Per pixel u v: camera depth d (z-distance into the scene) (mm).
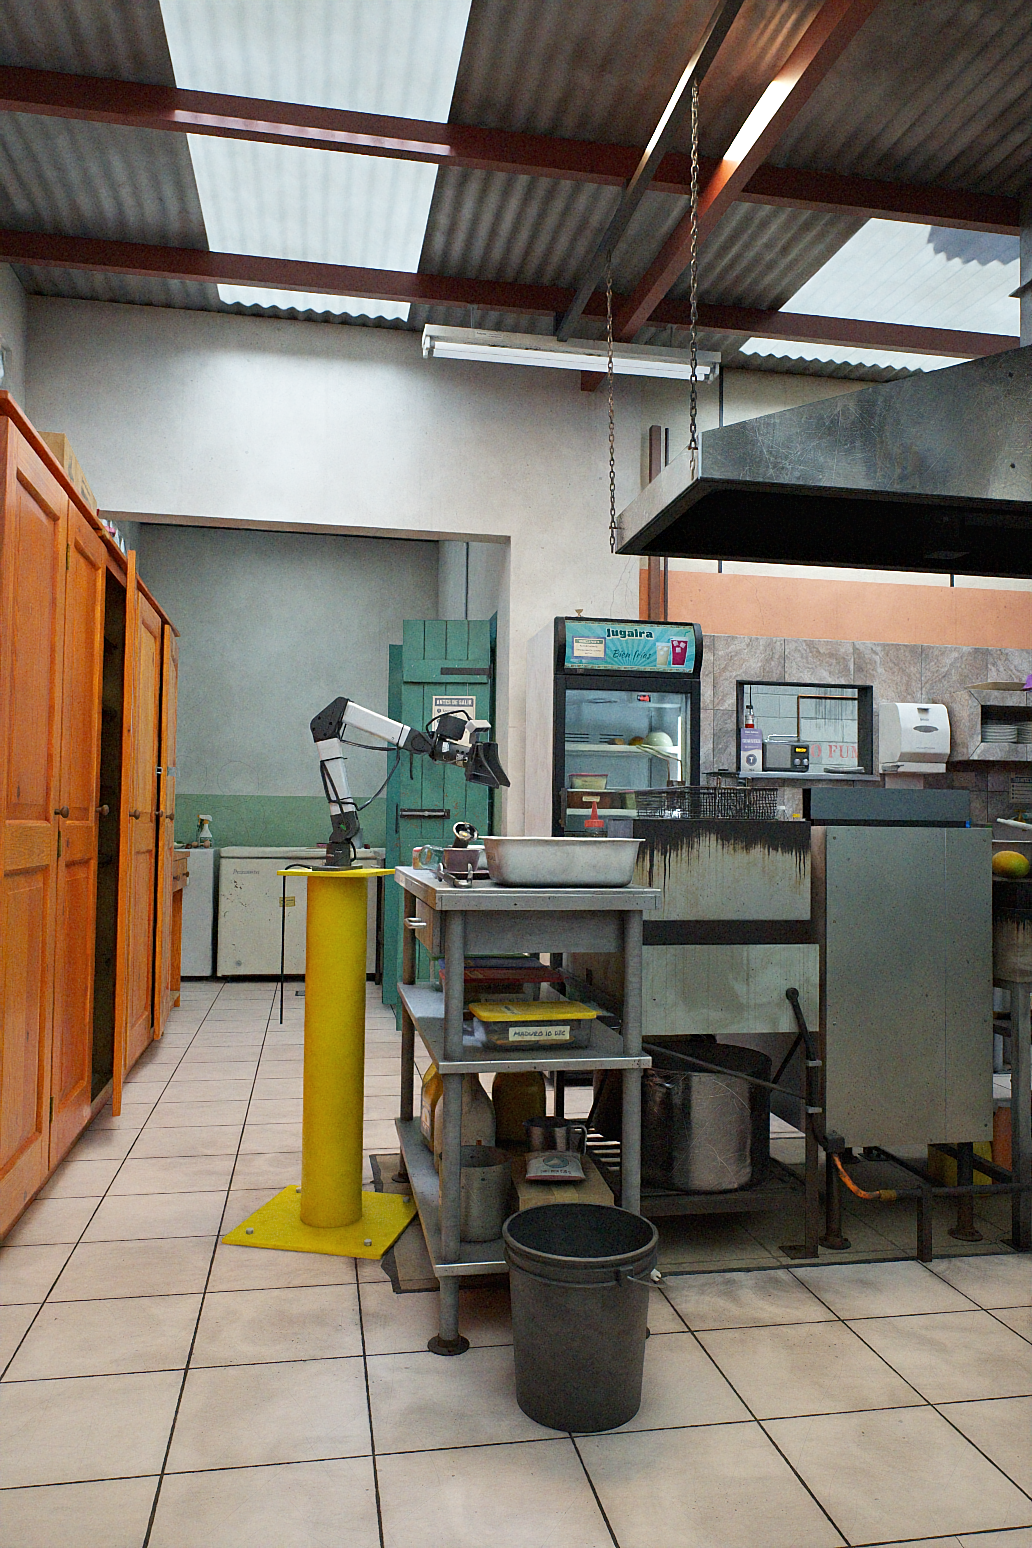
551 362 4390
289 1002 6109
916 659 5218
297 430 4720
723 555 3504
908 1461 1737
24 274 4384
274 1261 2495
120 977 3349
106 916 3908
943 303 4464
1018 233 3652
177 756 7470
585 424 4959
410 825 5235
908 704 5027
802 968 2576
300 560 7671
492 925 2172
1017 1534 1559
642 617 4983
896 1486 1670
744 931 2556
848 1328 2198
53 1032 2813
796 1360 2063
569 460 4939
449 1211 2094
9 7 2833
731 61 2976
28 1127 2601
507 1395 1922
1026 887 2697
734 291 4367
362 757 7700
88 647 3156
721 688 5032
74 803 3014
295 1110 3811
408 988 3029
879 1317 2250
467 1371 2004
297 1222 2708
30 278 4425
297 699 7632
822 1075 2631
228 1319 2201
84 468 4553
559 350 4344
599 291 4396
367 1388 1939
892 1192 2534
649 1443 1778
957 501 2896
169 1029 5267
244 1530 1545
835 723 9392
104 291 4515
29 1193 2601
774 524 3592
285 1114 3757
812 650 5122
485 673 5228
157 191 3726
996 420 2904
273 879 6865
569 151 3338
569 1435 1798
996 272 4164
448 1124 2102
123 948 3355
